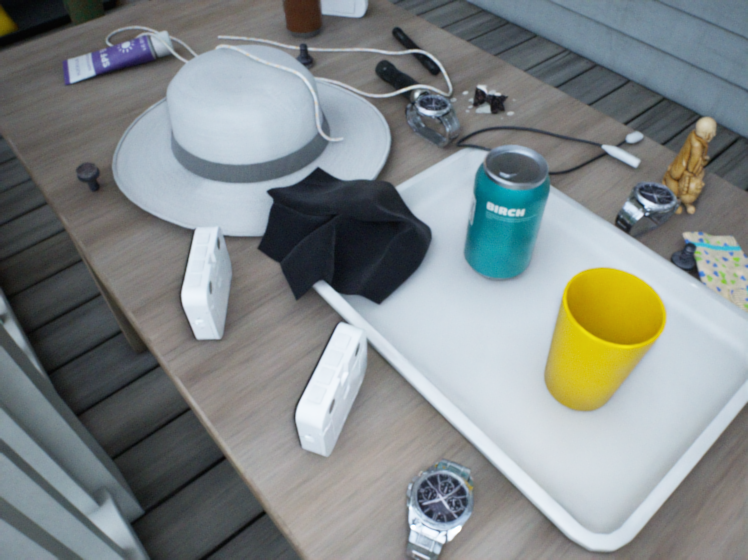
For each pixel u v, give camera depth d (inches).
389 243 23.48
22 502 25.98
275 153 25.12
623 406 19.16
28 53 34.72
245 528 45.19
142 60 33.16
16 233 64.93
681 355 20.43
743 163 72.64
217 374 20.20
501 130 29.22
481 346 20.73
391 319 21.51
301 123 25.09
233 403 19.48
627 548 16.41
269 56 26.51
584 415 18.97
